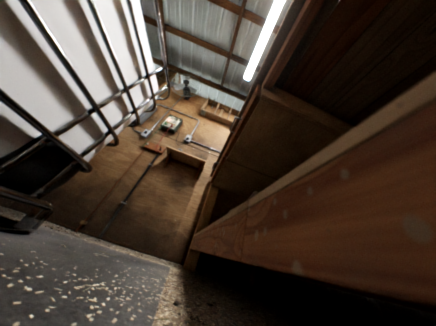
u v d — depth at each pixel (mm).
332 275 80
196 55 2465
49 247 419
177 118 1813
